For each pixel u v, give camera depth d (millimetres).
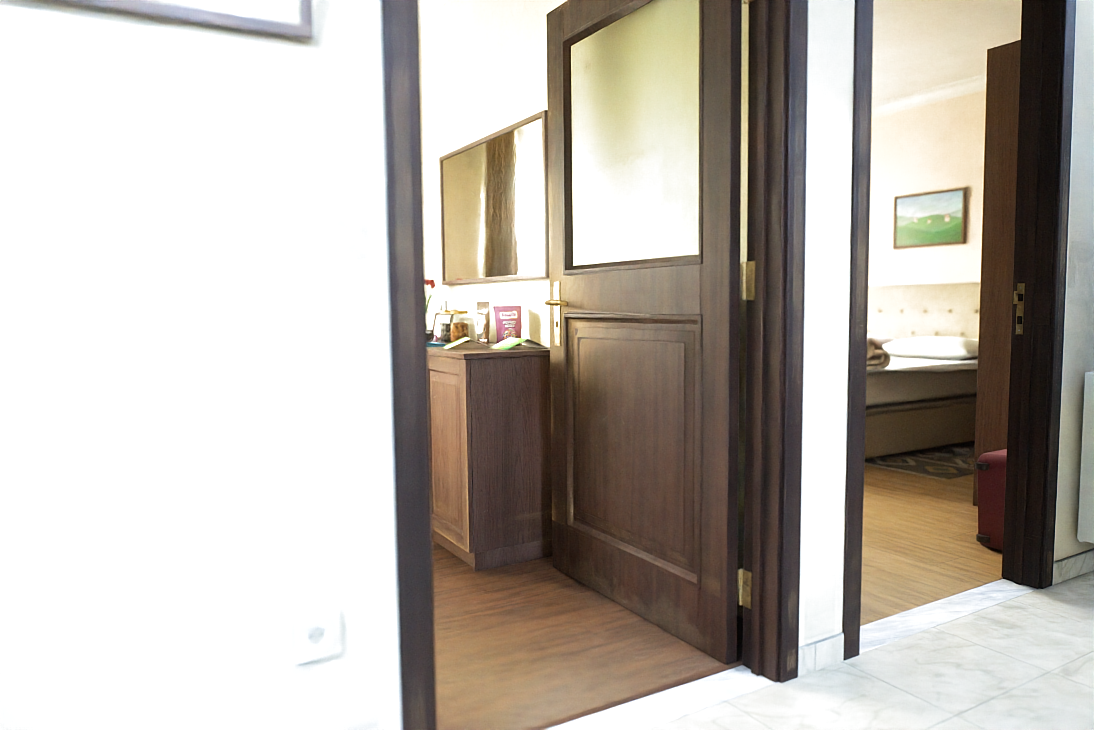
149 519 1251
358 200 1387
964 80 5604
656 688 1993
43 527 1178
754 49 1961
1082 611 2437
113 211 1198
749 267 2014
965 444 5277
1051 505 2620
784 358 1941
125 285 1213
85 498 1204
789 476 1969
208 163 1261
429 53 4112
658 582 2341
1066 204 2544
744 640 2102
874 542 3173
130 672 1251
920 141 6020
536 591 2681
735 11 1964
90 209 1182
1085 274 2656
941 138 5868
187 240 1253
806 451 2011
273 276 1323
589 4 2503
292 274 1339
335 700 1426
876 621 2389
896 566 2882
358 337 1404
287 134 1319
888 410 4676
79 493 1199
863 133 2024
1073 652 2154
